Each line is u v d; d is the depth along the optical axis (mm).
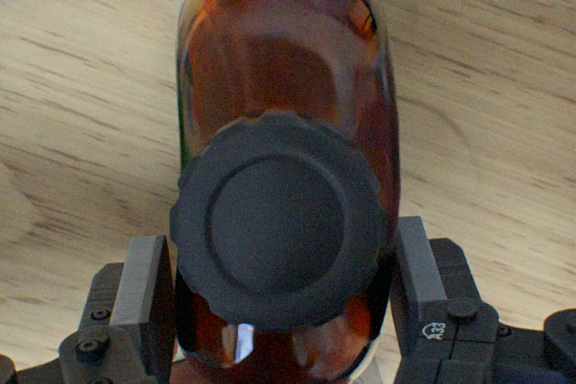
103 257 370
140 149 365
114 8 359
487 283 372
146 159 365
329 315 156
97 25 359
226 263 154
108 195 367
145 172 366
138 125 364
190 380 255
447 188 368
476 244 370
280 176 152
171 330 214
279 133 152
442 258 205
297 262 153
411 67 362
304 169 153
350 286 155
